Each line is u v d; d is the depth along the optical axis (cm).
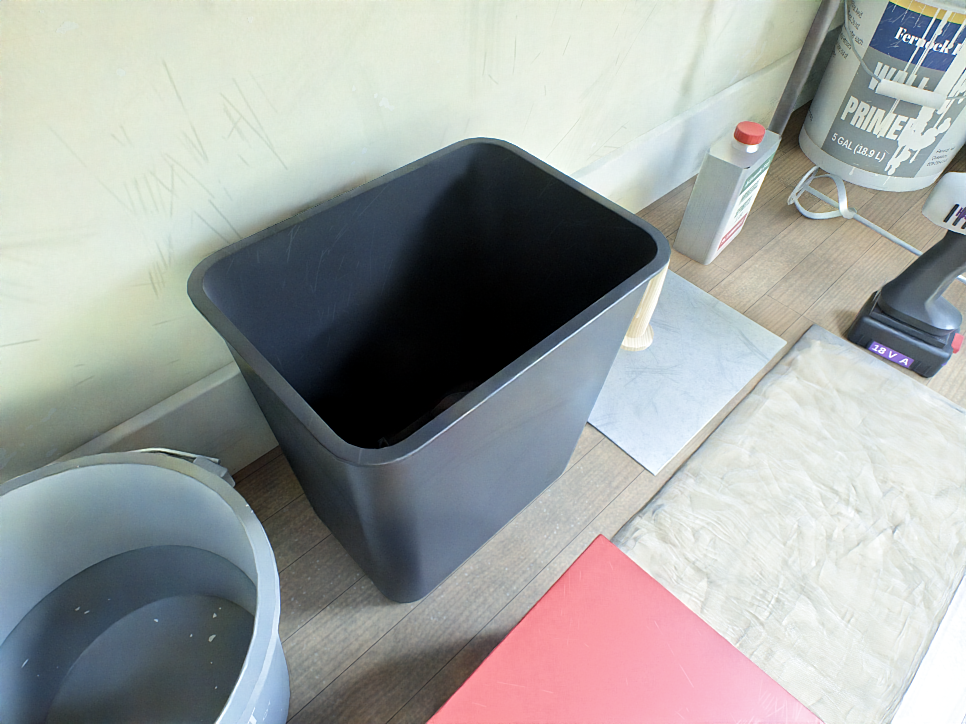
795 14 102.9
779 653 56.4
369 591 59.2
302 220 46.1
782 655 56.3
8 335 42.8
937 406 76.1
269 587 37.6
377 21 48.8
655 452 70.5
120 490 44.4
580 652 39.0
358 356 59.1
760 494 67.1
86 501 44.2
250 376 44.0
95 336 47.5
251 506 64.3
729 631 57.4
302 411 34.9
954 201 67.2
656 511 65.3
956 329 79.7
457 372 73.6
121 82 38.7
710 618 58.1
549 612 40.5
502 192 57.0
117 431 53.3
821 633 57.7
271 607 36.9
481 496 50.7
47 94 36.3
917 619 59.3
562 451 61.2
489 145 54.5
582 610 40.7
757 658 56.0
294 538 62.3
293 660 54.9
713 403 75.5
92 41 36.4
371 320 57.6
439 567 55.5
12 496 41.0
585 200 50.2
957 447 72.3
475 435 40.7
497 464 48.3
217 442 61.7
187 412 56.5
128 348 50.2
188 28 39.6
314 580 59.6
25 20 33.7
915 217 103.3
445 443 37.8
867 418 74.3
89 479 43.0
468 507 50.1
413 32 51.8
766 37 100.2
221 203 48.5
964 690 55.8
